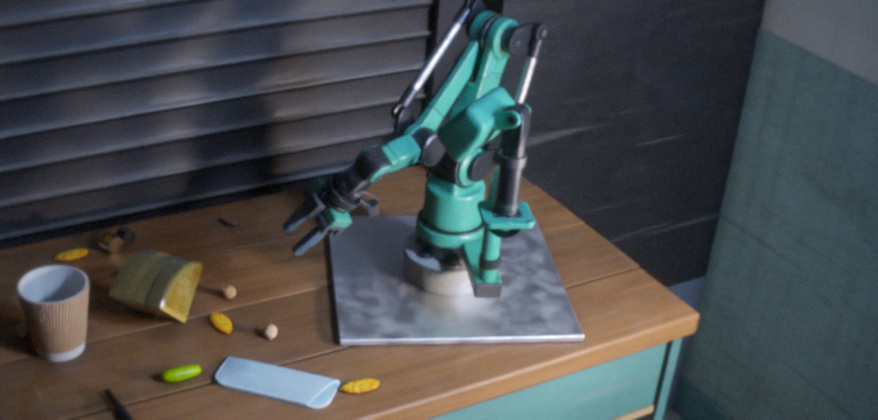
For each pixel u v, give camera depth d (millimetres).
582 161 2410
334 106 2175
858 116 2279
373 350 1659
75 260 1827
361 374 1607
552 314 1744
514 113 1309
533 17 2161
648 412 1879
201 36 1964
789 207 2512
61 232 2021
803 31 2371
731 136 2612
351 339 1661
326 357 1638
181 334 1667
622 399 1820
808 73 2380
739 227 2674
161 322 1690
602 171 2454
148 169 2047
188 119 2039
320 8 2059
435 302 1757
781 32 2429
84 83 1899
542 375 1661
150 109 1980
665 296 1824
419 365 1633
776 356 2639
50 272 1607
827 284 2450
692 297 2833
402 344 1675
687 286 2801
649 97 2417
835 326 2450
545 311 1750
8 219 1956
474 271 1674
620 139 2434
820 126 2380
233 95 2048
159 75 1956
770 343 2650
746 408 2769
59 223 2004
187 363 1607
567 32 2220
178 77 1991
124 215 2056
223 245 1893
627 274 1878
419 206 2045
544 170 2368
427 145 1623
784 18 2412
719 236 2744
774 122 2502
